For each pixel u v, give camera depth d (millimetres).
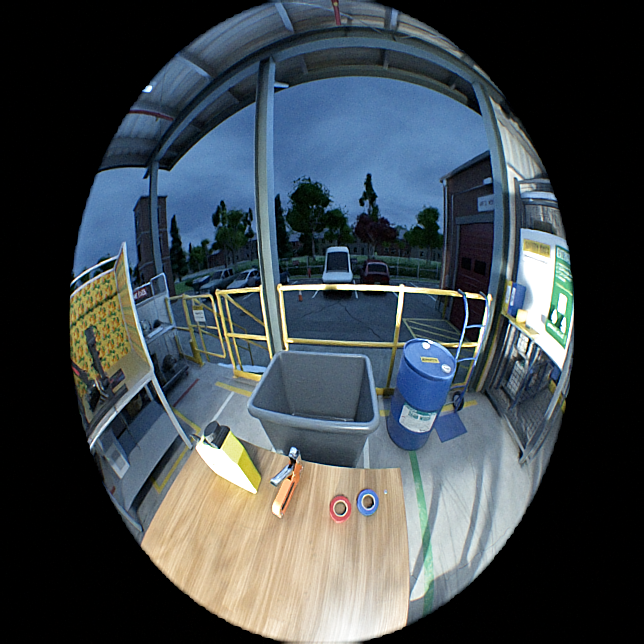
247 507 295
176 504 214
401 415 1100
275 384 1169
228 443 286
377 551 199
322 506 318
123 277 589
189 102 798
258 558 184
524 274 657
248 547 202
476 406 1217
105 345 563
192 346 3240
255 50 605
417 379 934
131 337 876
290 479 358
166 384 1555
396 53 630
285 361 1301
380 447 1205
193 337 2121
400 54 620
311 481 381
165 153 1512
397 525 241
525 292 663
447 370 867
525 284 655
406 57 624
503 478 441
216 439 270
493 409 1064
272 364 1147
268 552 203
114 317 708
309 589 134
